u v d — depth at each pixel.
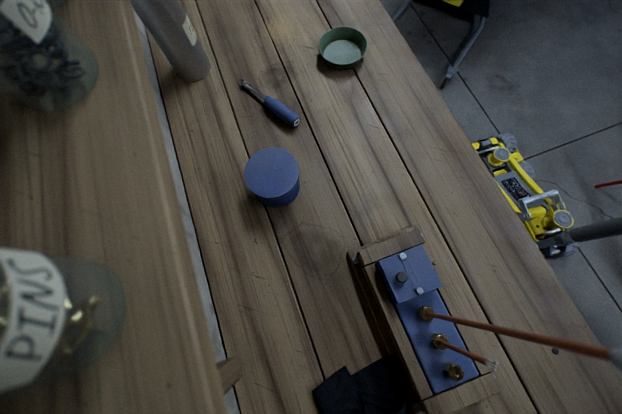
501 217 0.531
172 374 0.156
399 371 0.446
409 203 0.550
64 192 0.195
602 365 0.450
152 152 0.201
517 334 0.224
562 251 1.167
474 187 0.552
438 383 0.412
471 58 1.683
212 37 0.714
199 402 0.151
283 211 0.562
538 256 0.506
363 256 0.476
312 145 0.602
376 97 0.629
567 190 1.406
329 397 0.451
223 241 0.551
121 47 0.233
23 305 0.109
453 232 0.528
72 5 0.252
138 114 0.211
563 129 1.507
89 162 0.201
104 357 0.161
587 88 1.572
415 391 0.429
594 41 1.664
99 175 0.198
